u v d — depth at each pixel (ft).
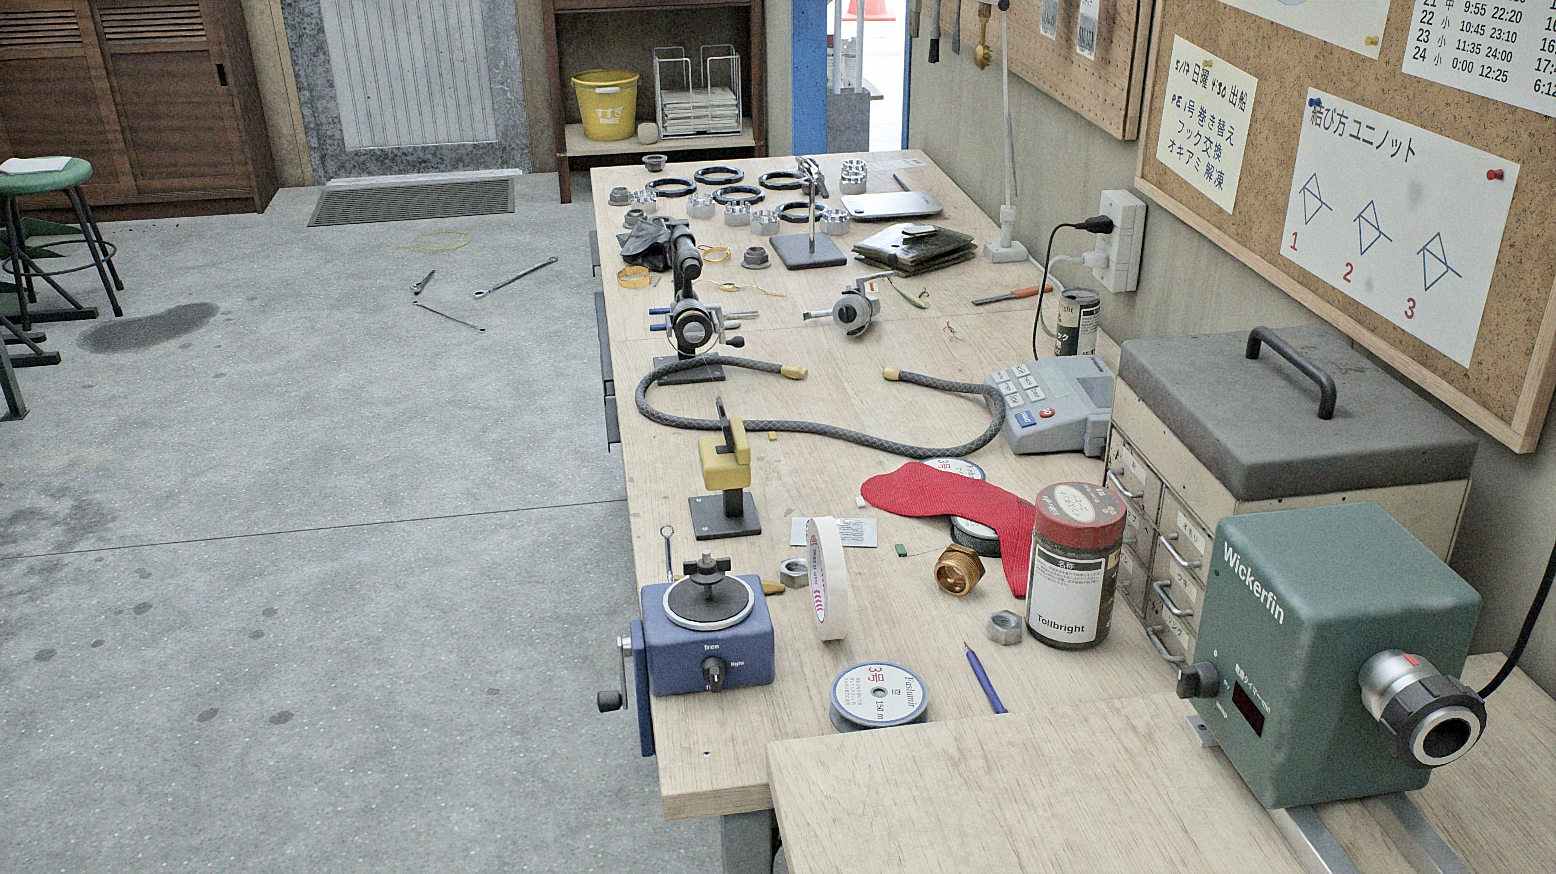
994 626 3.743
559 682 7.401
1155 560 3.689
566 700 7.256
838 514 4.421
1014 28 6.483
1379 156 3.666
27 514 9.184
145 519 9.099
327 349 11.770
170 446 10.094
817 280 6.459
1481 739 3.075
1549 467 3.178
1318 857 2.668
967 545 4.206
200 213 15.407
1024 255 6.644
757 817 3.395
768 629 3.506
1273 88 4.194
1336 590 2.601
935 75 8.240
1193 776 2.976
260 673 7.513
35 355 11.494
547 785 6.647
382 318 12.429
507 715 7.147
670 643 3.466
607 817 6.437
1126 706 3.201
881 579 4.062
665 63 16.505
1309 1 3.943
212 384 11.121
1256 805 2.890
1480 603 2.586
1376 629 2.565
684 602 3.569
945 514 4.411
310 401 10.791
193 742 6.981
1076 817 2.864
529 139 16.671
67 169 11.986
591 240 7.958
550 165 16.876
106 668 7.574
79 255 14.206
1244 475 3.141
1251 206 4.398
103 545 8.797
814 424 4.943
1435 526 3.312
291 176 16.387
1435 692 2.416
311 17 15.714
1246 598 2.761
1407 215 3.564
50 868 6.184
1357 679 2.623
